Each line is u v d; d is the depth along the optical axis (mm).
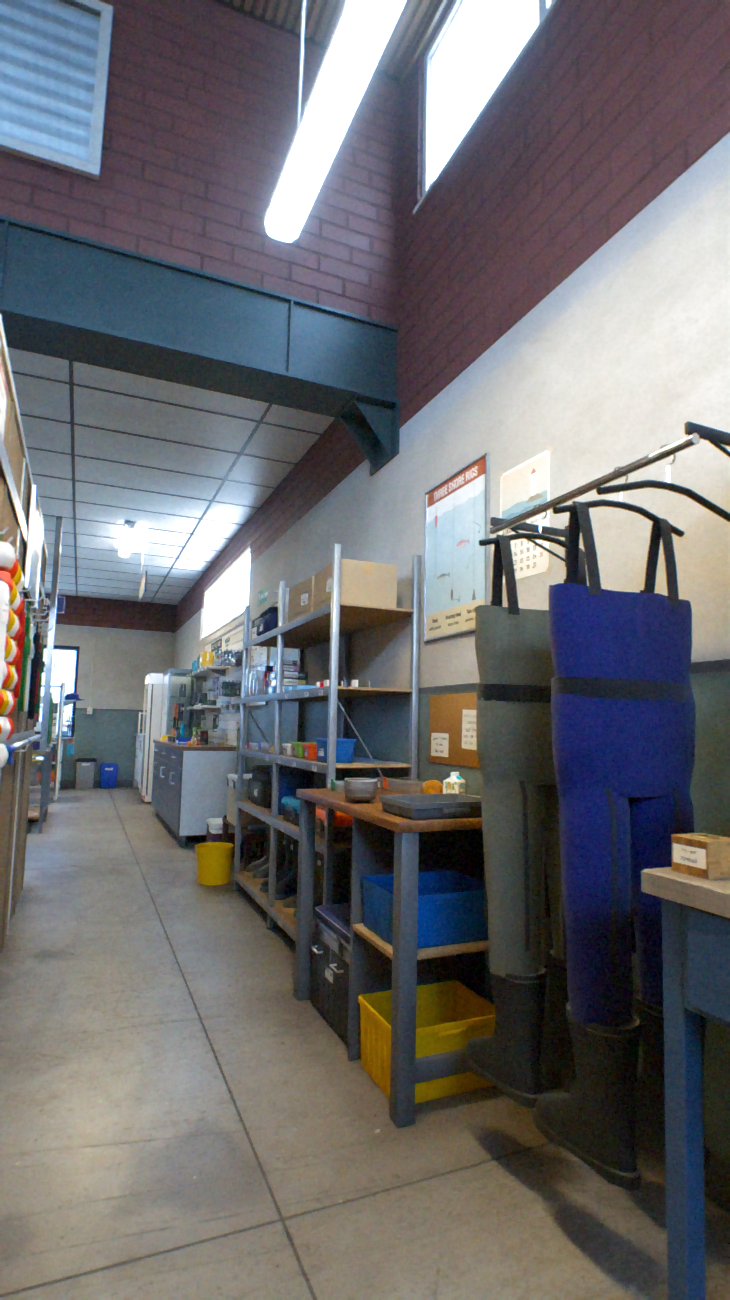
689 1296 971
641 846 1481
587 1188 1599
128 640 11366
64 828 6734
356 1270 1341
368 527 3796
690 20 1839
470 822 1999
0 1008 2524
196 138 3234
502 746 1698
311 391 3436
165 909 3925
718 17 1751
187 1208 1504
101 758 11032
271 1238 1422
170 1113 1874
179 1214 1485
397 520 3440
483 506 2672
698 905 976
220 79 3313
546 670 1763
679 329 1819
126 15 3145
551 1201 1552
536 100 2510
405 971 1879
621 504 1569
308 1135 1789
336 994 2395
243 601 7037
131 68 3133
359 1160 1689
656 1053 1442
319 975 2566
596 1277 1333
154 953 3175
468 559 2753
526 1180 1625
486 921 1719
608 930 1380
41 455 5179
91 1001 2612
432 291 3228
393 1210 1514
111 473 5533
